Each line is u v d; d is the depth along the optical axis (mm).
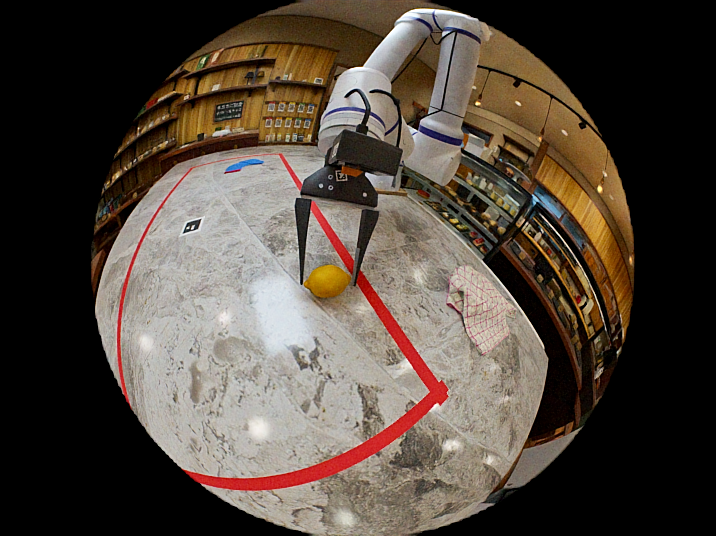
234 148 842
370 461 108
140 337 70
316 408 148
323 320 235
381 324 257
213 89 415
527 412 150
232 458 53
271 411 127
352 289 288
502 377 224
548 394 441
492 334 291
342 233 388
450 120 331
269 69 614
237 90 614
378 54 177
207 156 624
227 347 158
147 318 99
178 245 214
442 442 132
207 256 231
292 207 409
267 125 1135
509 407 170
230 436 78
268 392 143
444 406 177
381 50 166
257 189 434
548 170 1175
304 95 1074
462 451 115
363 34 521
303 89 1007
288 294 245
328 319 238
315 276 230
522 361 260
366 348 223
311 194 203
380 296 295
